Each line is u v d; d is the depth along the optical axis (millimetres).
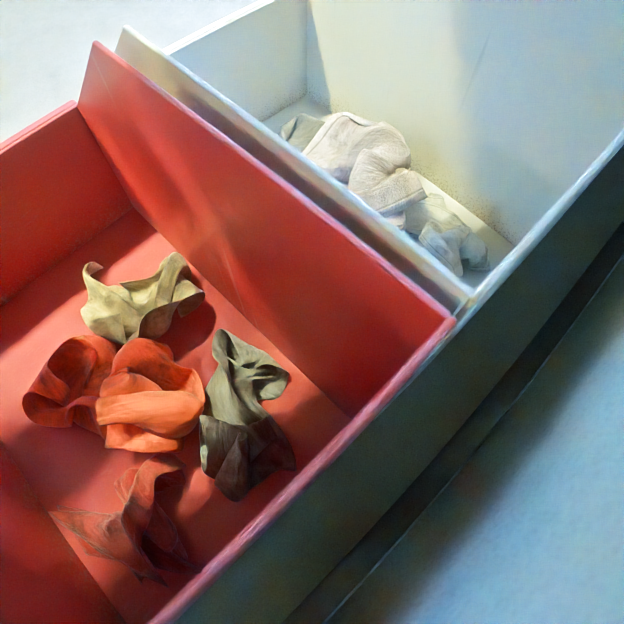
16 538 388
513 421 344
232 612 442
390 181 552
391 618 223
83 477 495
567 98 428
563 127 453
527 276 621
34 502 467
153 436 454
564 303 569
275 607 444
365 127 599
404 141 614
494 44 448
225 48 573
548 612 125
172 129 296
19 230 532
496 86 482
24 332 574
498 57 455
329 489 499
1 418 523
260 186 253
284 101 743
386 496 495
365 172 555
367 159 556
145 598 441
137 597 441
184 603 151
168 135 311
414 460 512
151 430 451
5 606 310
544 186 524
